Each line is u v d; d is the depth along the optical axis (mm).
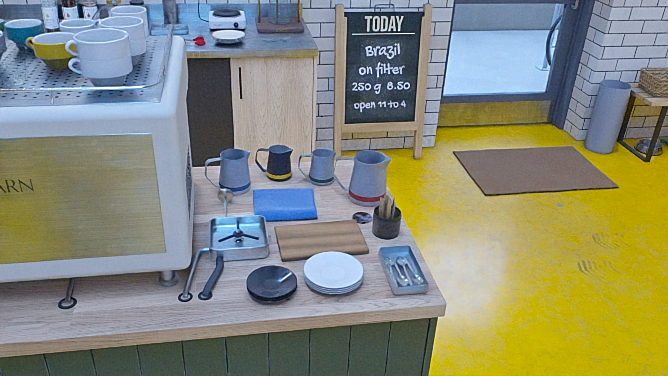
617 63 4196
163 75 1316
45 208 1225
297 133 3354
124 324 1315
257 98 3212
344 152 4155
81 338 1283
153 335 1312
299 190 1830
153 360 1395
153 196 1253
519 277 3015
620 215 3566
